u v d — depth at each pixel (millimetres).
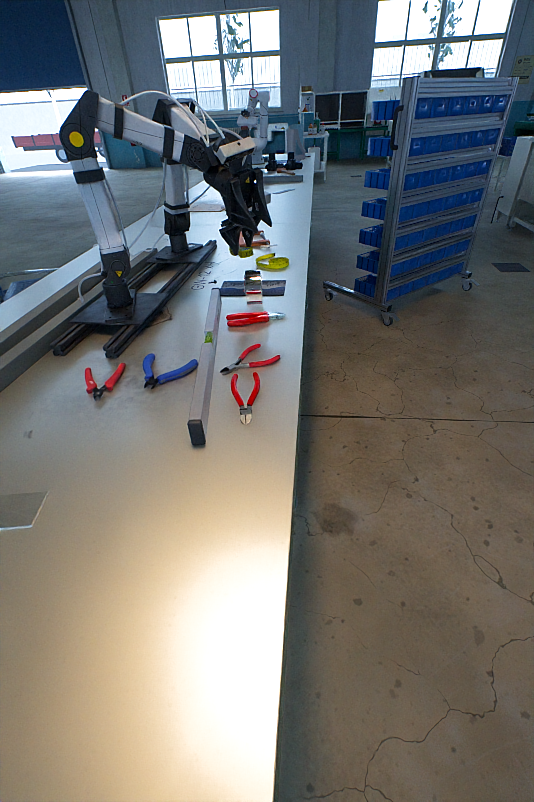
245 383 773
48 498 557
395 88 9880
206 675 371
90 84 11383
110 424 687
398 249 2463
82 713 352
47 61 11114
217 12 10259
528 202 4076
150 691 363
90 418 704
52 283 1318
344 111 10305
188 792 307
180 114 1045
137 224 2012
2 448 649
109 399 749
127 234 1843
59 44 10863
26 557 482
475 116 2334
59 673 378
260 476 572
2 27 10788
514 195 4364
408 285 2724
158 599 432
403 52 10368
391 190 2233
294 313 1031
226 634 400
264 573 451
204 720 344
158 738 335
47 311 1040
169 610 422
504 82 2341
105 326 1020
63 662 386
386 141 2184
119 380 803
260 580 444
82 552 484
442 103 2093
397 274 2582
